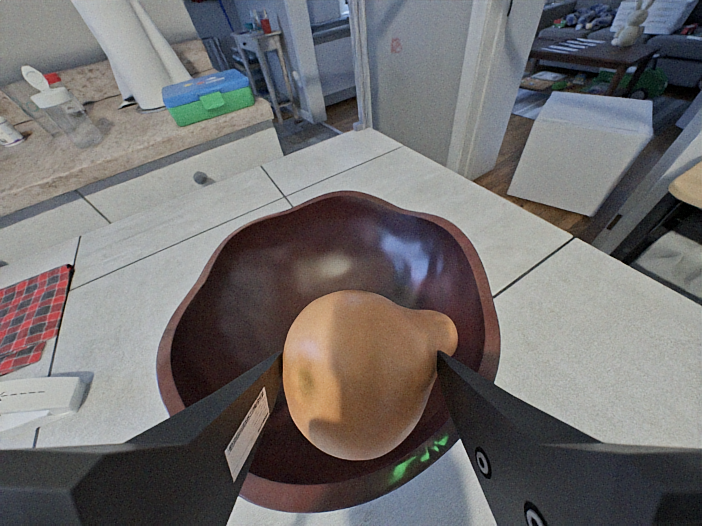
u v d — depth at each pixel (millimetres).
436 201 448
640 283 305
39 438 265
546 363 260
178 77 750
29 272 445
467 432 89
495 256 356
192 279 391
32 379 263
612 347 262
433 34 1243
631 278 311
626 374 245
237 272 278
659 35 2293
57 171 530
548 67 3276
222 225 471
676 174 791
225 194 540
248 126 664
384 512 202
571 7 3004
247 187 549
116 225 511
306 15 2239
